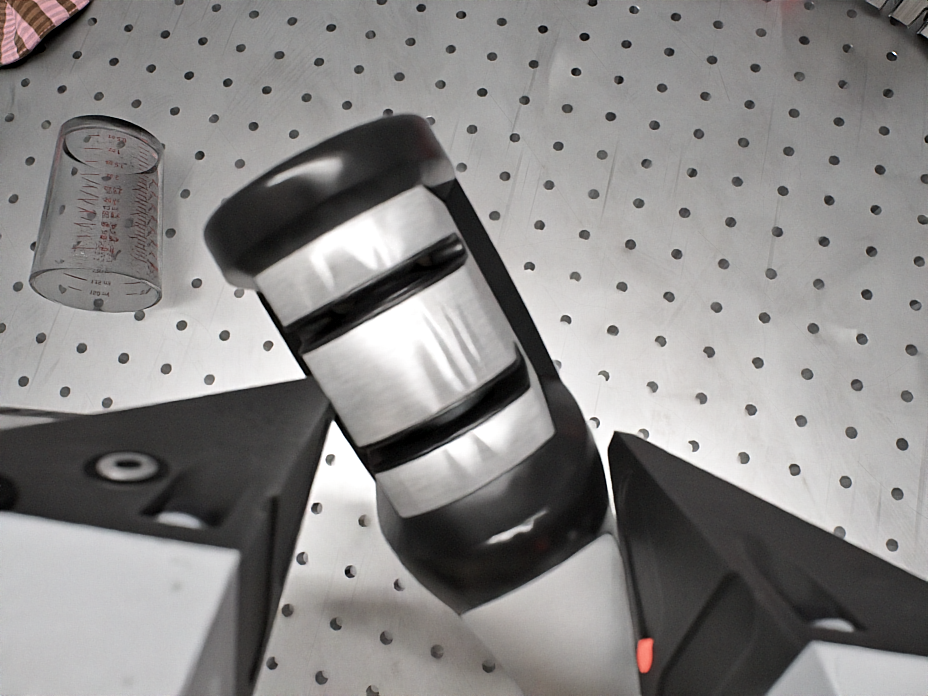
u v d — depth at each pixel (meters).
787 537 0.087
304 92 0.383
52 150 0.382
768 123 0.366
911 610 0.073
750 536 0.085
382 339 0.100
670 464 0.109
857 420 0.325
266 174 0.089
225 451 0.077
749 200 0.355
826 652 0.058
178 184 0.373
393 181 0.096
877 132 0.361
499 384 0.117
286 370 0.344
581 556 0.104
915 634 0.068
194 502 0.062
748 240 0.350
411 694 0.304
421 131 0.102
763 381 0.331
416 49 0.387
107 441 0.072
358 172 0.091
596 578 0.107
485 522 0.099
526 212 0.359
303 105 0.381
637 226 0.354
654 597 0.094
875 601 0.073
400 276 0.123
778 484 0.319
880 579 0.080
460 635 0.309
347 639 0.311
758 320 0.339
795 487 0.319
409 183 0.099
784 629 0.063
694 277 0.346
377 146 0.092
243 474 0.074
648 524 0.100
